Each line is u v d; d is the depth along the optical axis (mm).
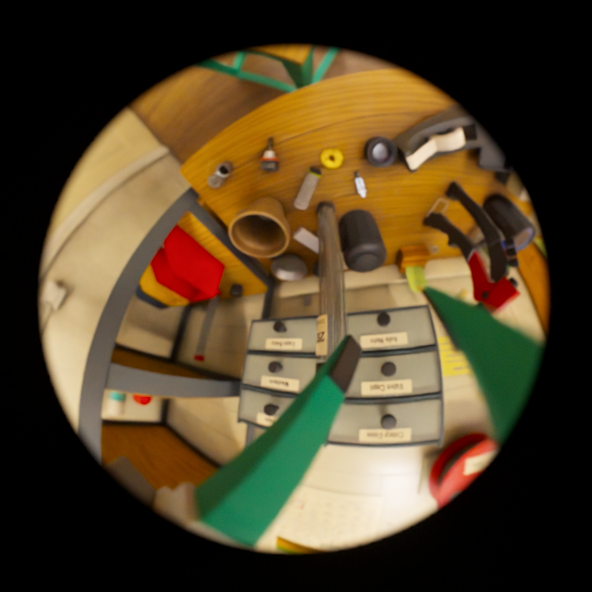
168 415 505
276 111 134
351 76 76
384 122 126
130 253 554
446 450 151
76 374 243
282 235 290
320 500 210
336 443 184
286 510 211
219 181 226
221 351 573
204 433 427
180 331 711
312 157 202
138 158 472
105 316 123
